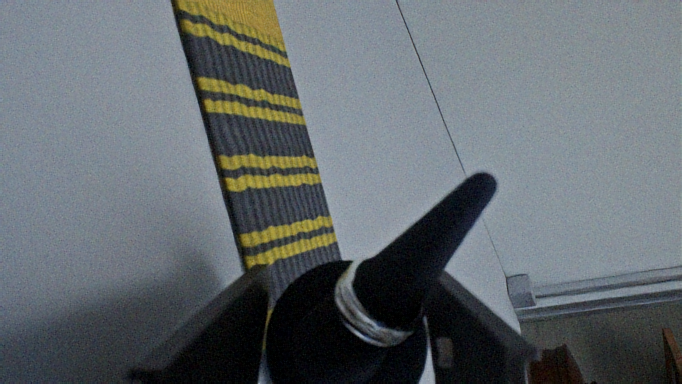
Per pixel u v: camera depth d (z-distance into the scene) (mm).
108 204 118
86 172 115
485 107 575
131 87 135
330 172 245
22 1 110
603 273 732
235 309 95
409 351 132
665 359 1361
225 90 170
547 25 499
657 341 1479
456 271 455
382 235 293
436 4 503
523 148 605
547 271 750
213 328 80
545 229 691
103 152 121
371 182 298
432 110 544
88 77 122
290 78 220
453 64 545
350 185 265
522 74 539
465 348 87
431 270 100
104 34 130
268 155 186
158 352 64
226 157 161
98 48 127
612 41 499
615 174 608
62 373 98
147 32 146
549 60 524
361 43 351
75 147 114
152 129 138
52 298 100
